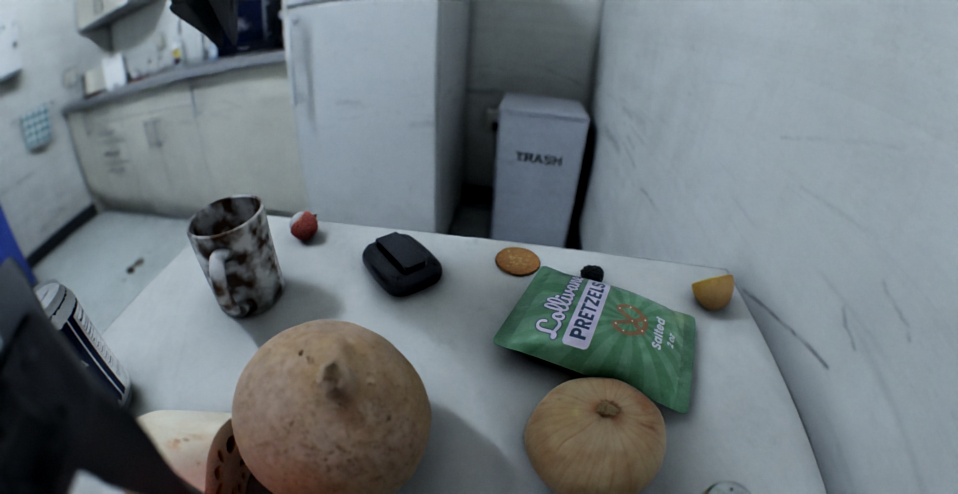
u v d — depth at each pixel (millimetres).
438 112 1245
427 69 1123
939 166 121
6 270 51
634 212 918
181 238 1652
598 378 228
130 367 231
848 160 227
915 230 150
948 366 104
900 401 142
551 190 1553
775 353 321
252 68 1225
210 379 245
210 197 1633
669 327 290
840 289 236
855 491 156
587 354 267
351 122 1256
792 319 302
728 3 418
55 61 1090
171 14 1490
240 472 177
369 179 1387
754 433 233
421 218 1464
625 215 998
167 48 1631
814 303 271
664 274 407
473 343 310
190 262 366
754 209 396
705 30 510
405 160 1326
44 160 1240
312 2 1003
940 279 123
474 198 2104
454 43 1305
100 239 1578
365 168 1361
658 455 179
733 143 450
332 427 149
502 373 286
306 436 143
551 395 222
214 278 239
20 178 1047
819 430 225
